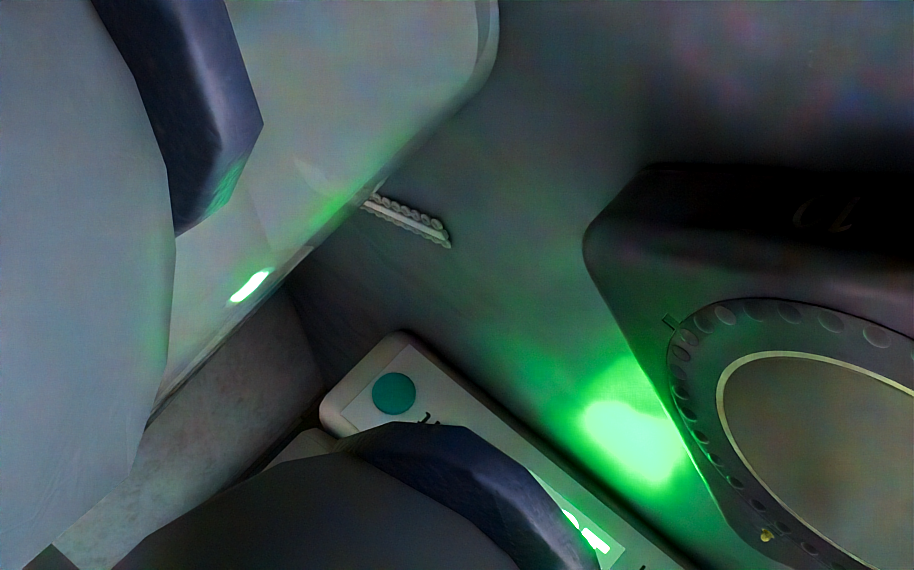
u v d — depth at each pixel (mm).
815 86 112
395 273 282
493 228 209
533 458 286
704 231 124
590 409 247
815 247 109
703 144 135
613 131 149
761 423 143
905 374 108
